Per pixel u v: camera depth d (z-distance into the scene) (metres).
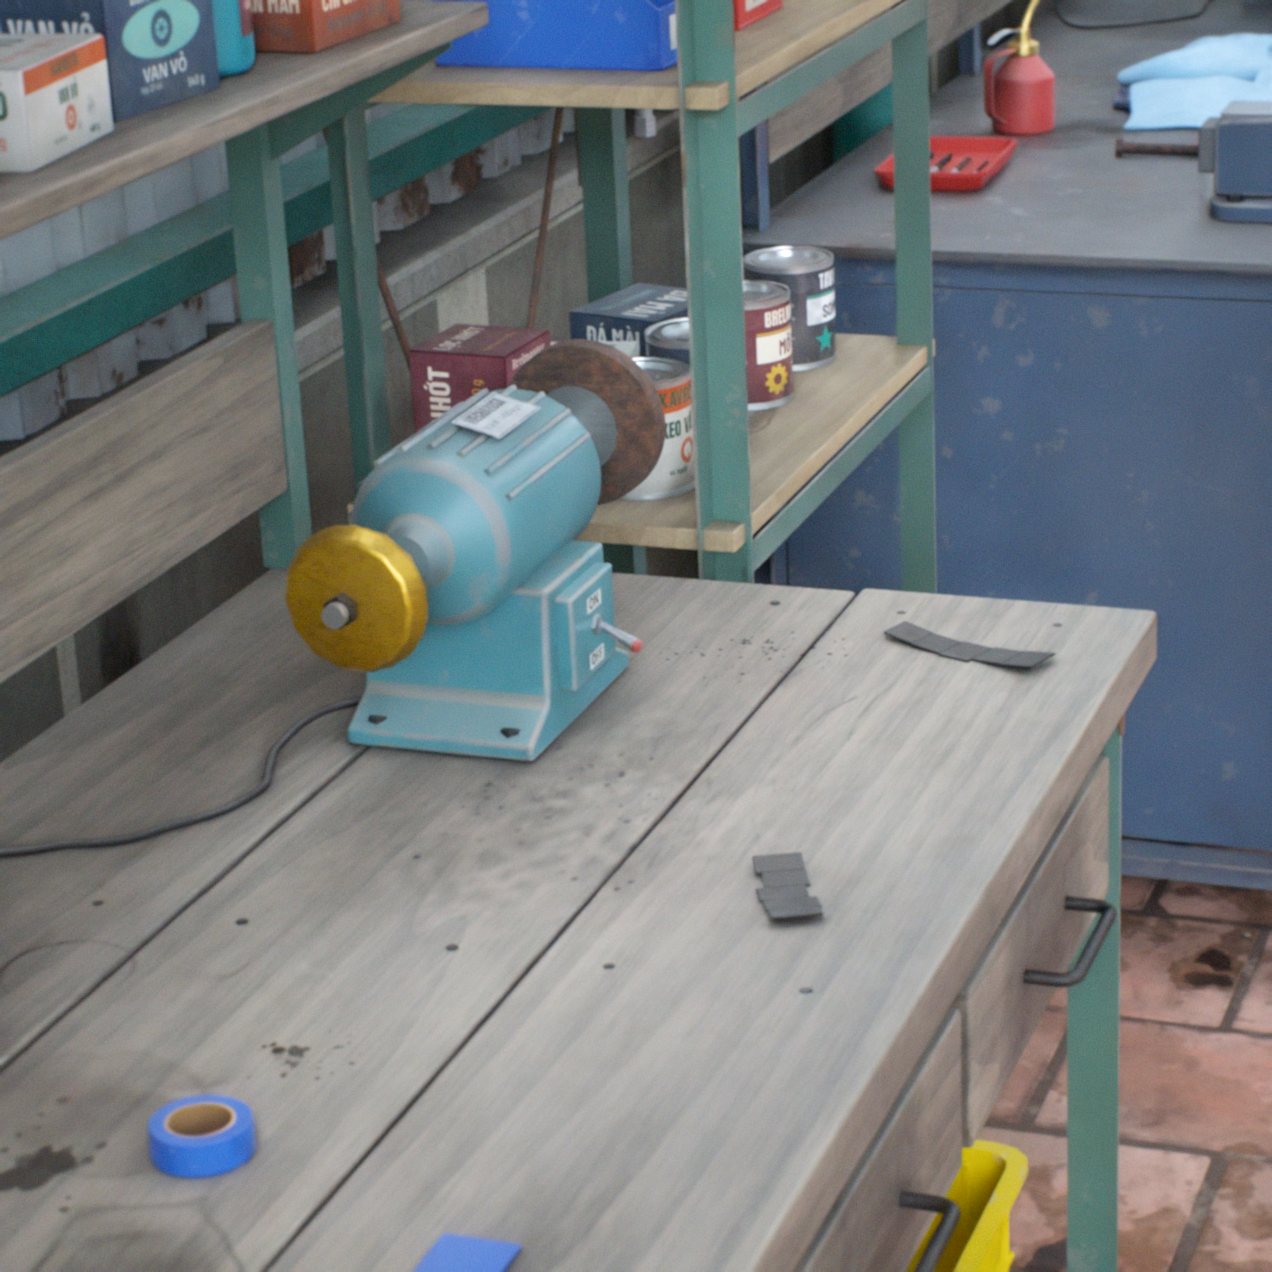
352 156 2.567
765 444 2.786
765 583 3.749
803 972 1.835
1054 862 2.196
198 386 2.371
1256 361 3.454
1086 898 2.235
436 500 2.102
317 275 3.072
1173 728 3.636
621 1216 1.589
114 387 2.723
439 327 3.165
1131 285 3.468
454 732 2.170
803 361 3.004
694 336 2.514
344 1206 1.611
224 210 2.797
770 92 2.546
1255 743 3.607
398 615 2.007
